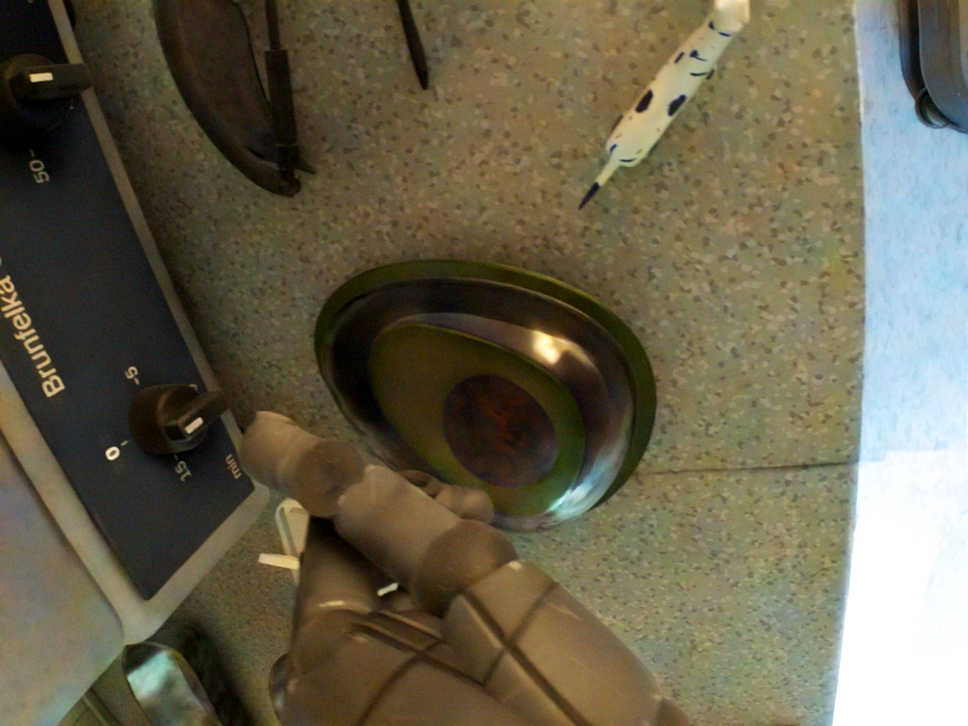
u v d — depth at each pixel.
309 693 0.085
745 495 0.244
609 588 0.285
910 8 0.733
